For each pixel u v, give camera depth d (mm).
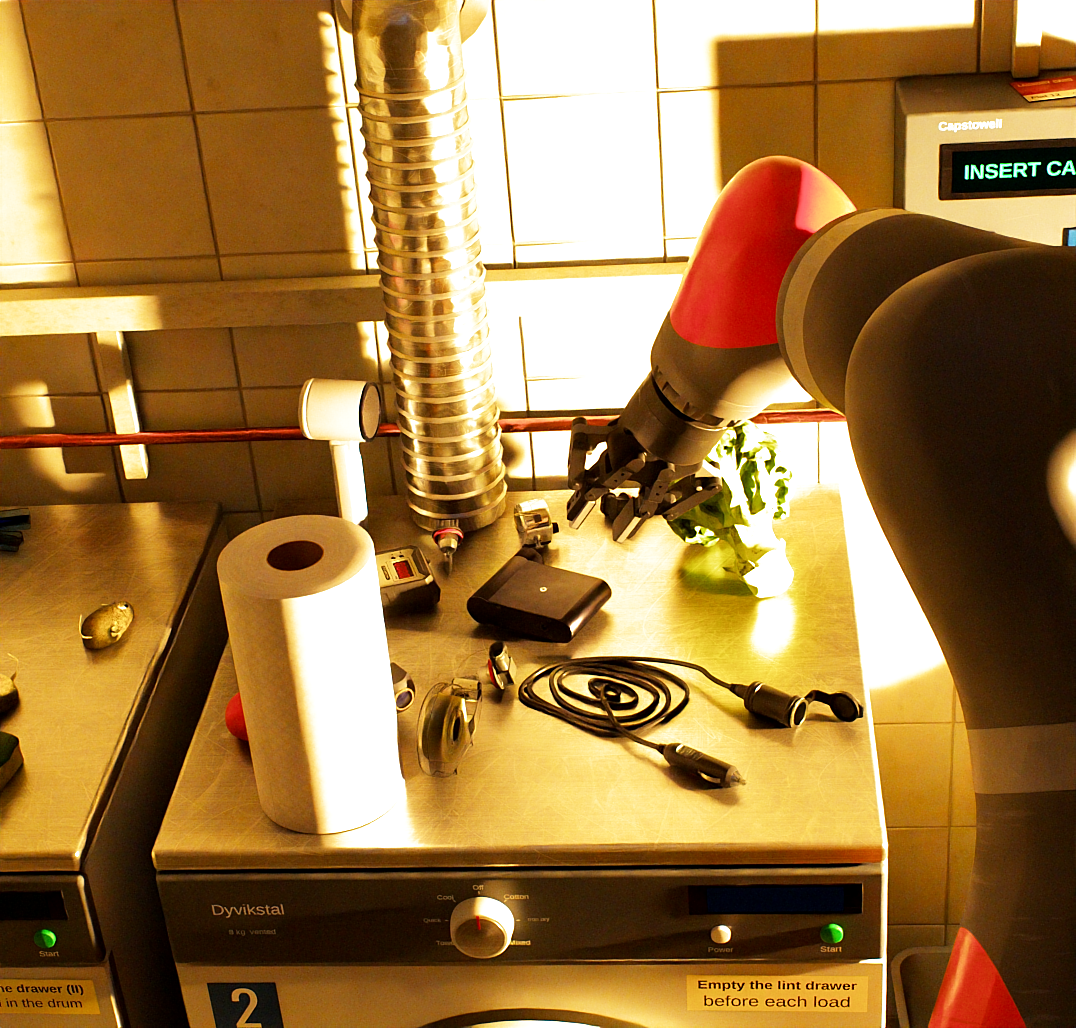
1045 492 990
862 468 1039
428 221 1843
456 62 1795
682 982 1653
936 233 1181
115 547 2045
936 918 2416
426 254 1857
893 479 1012
